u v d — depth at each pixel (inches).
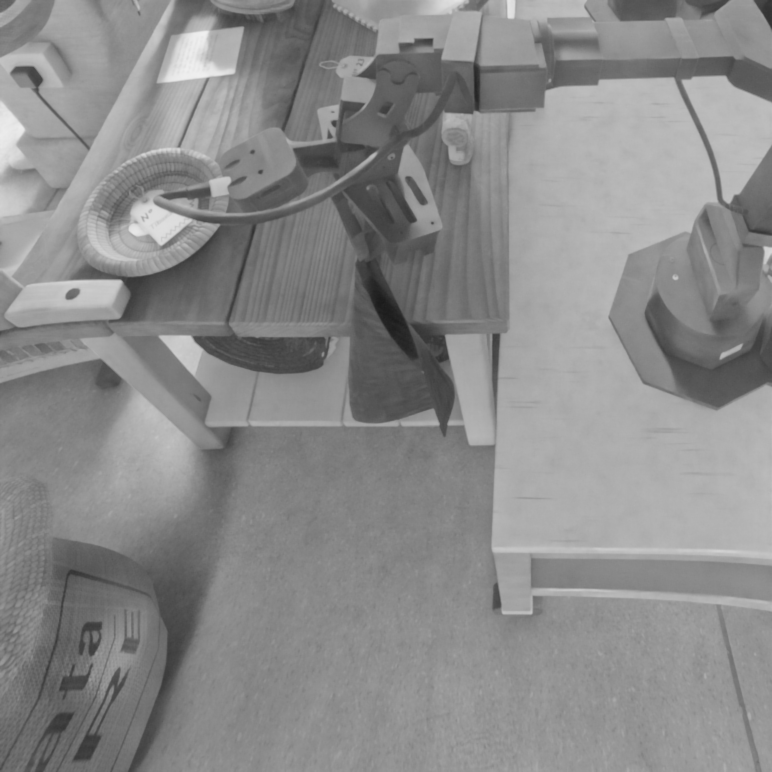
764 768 33.52
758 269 25.67
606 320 31.09
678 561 30.76
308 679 34.73
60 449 41.98
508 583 28.63
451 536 38.05
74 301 26.26
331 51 39.23
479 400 36.46
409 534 38.11
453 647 34.94
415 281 28.50
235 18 41.69
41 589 24.98
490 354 42.15
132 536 38.76
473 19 18.44
